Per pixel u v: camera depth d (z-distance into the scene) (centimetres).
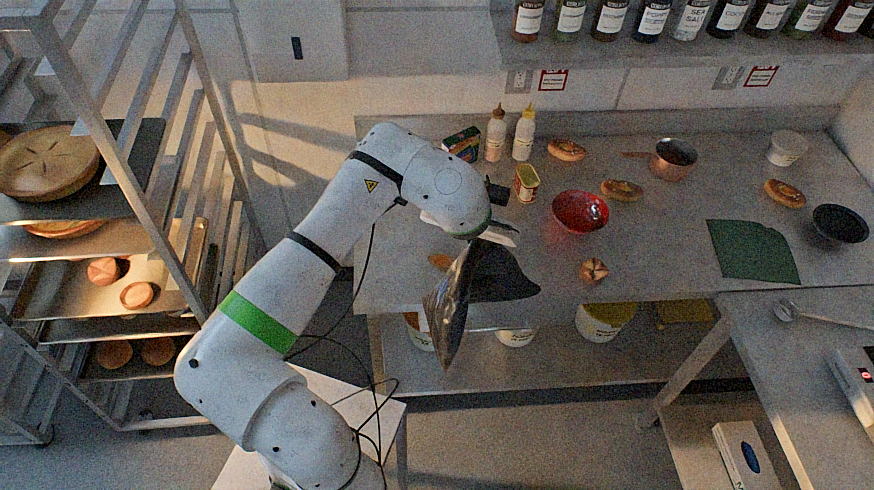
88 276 157.2
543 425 223.1
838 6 153.6
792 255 168.9
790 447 133.1
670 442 198.7
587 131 200.0
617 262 165.7
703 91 192.9
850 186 189.2
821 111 200.7
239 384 75.1
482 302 143.6
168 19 150.3
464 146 181.9
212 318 81.0
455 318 128.5
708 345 172.2
